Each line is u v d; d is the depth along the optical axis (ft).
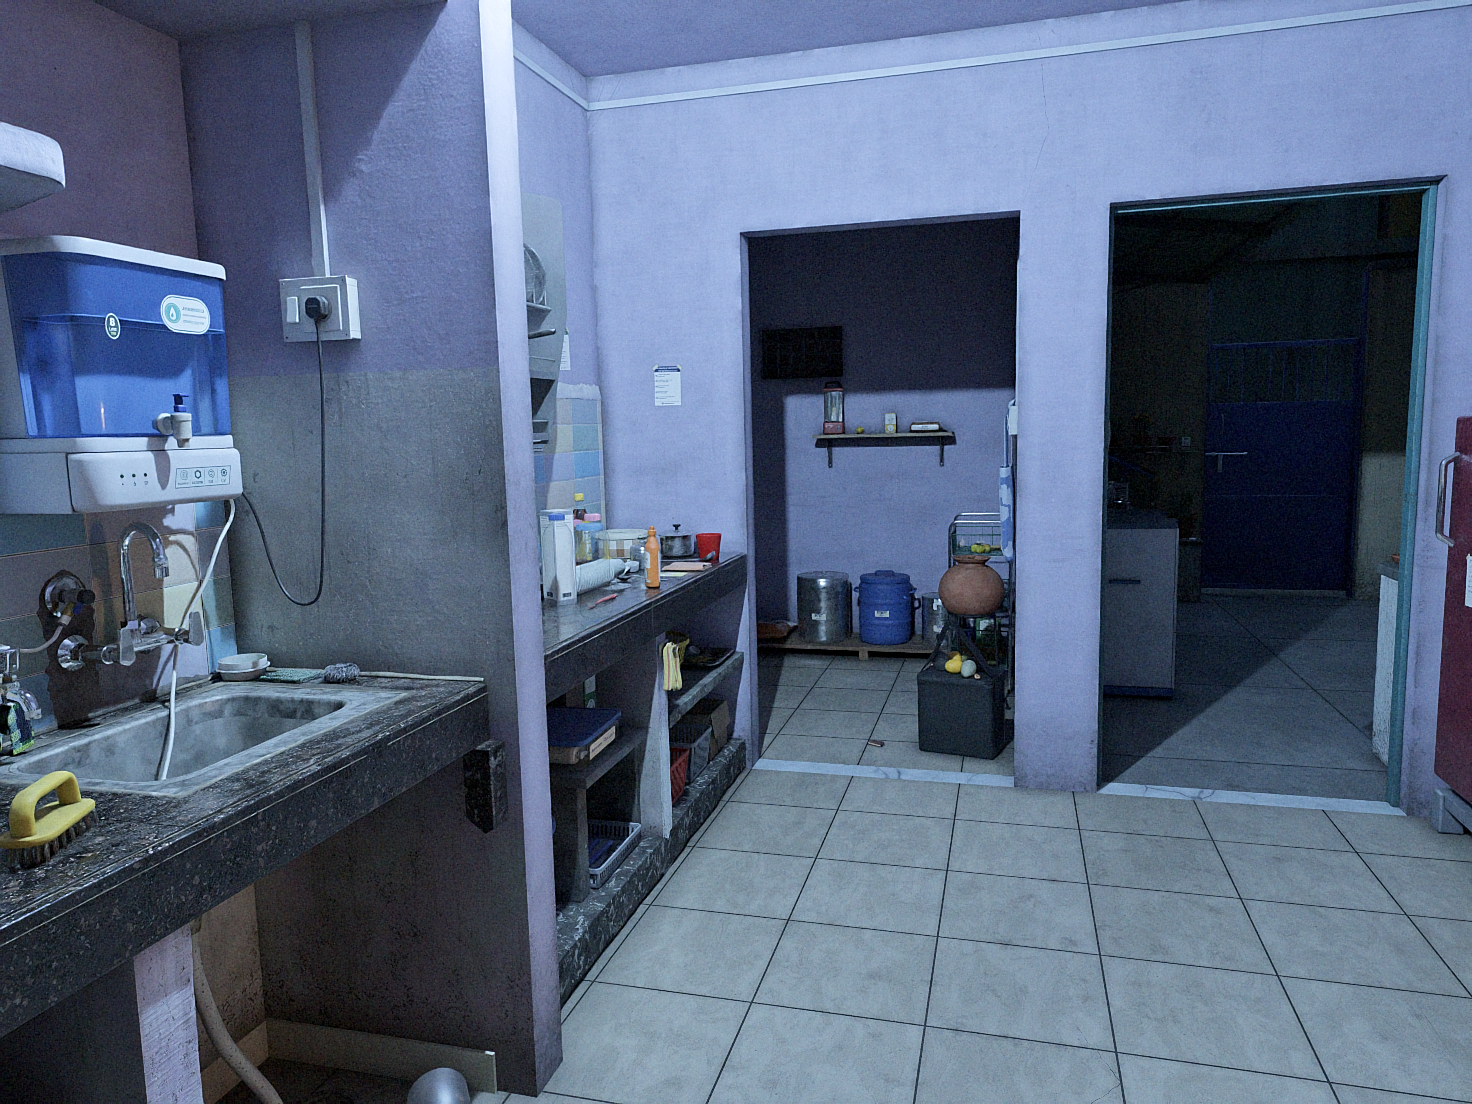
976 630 17.489
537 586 6.559
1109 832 10.649
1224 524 24.484
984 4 10.446
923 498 19.329
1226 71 10.497
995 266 18.449
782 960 8.254
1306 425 23.747
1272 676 16.819
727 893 9.455
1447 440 10.393
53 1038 4.039
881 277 19.008
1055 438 11.395
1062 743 11.808
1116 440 23.980
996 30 11.019
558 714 9.239
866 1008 7.554
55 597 5.493
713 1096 6.609
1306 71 10.309
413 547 6.368
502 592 6.236
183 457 5.535
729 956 8.335
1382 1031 7.163
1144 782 12.080
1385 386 22.842
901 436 18.644
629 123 12.231
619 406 12.730
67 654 5.562
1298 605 22.958
